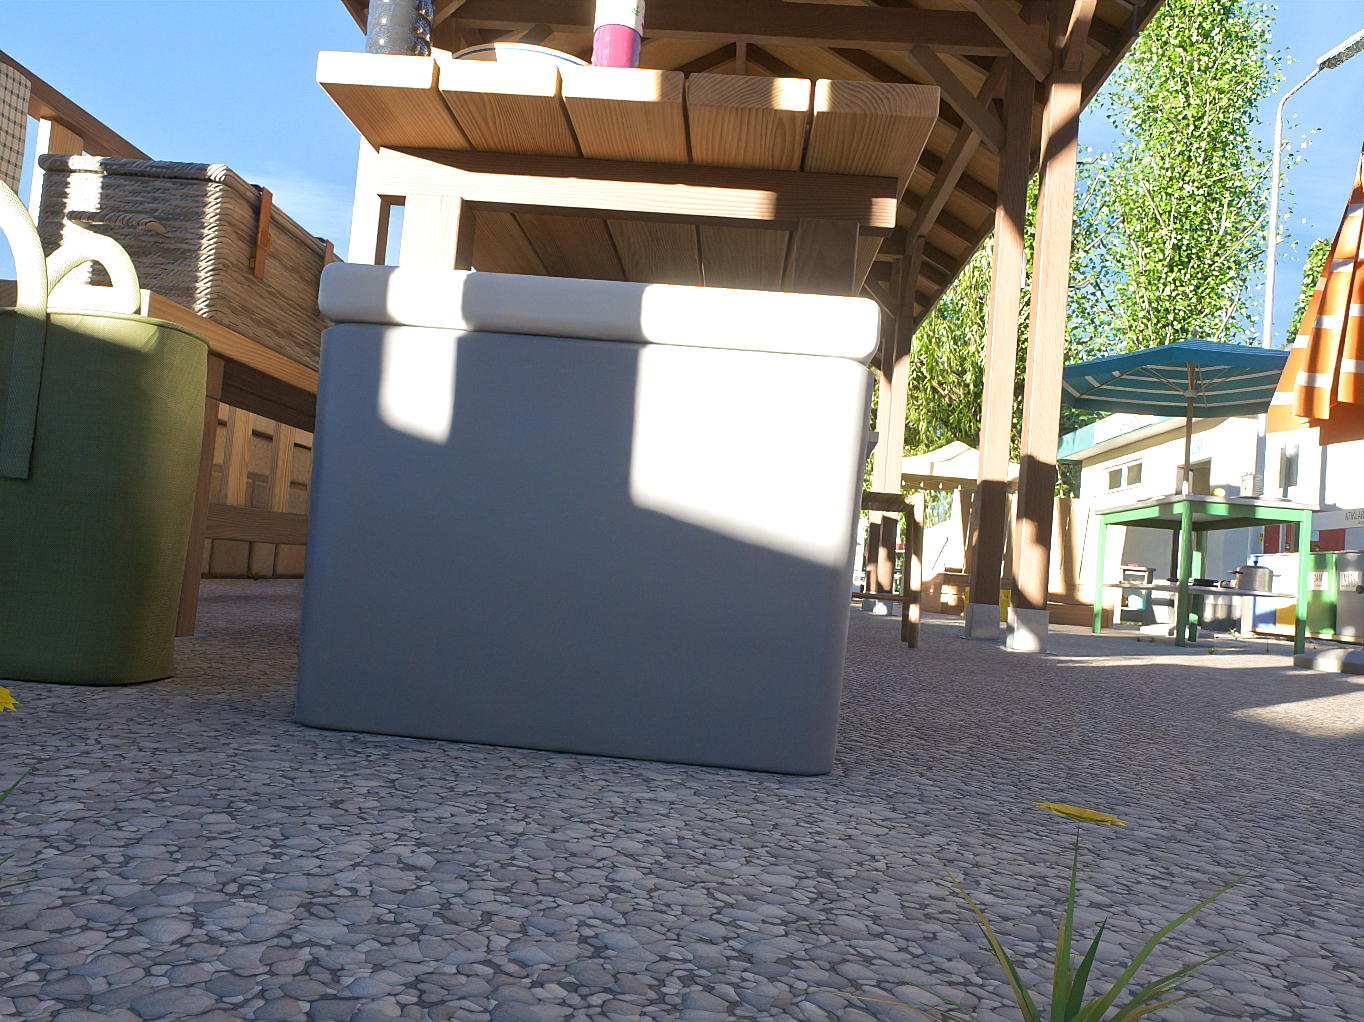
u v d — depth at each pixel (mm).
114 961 349
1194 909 315
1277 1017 388
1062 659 2790
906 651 2539
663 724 792
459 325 819
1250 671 3020
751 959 401
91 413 927
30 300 932
